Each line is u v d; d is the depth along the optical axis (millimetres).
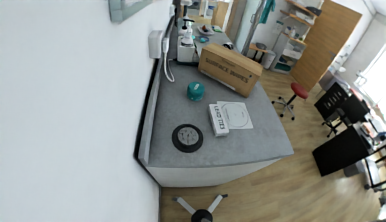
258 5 1467
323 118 1833
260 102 545
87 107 116
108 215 130
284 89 2255
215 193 994
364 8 1109
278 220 788
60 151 73
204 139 397
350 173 940
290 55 2279
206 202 934
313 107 2023
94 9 98
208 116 459
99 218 107
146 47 364
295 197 930
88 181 105
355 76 2175
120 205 178
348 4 1262
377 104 1462
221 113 442
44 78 58
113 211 148
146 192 414
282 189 1006
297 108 1917
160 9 505
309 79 2253
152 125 402
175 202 914
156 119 426
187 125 398
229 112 483
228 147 385
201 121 442
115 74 182
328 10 1404
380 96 1399
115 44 167
